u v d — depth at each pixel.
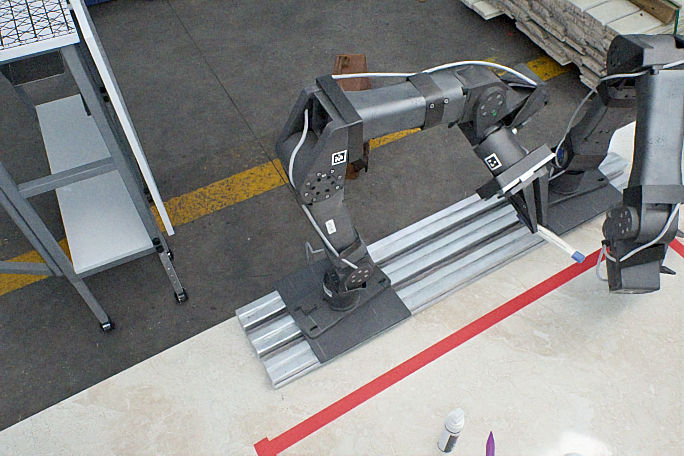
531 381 0.995
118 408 0.975
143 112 2.501
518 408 0.966
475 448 0.927
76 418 0.966
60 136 1.925
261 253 2.035
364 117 0.687
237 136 2.404
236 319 1.075
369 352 1.031
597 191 1.196
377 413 0.963
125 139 1.905
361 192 2.206
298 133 0.732
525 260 1.149
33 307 1.913
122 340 1.835
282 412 0.966
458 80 0.744
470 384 0.992
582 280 1.119
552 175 1.172
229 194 2.207
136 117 2.482
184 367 1.018
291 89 2.587
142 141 2.391
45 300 1.929
